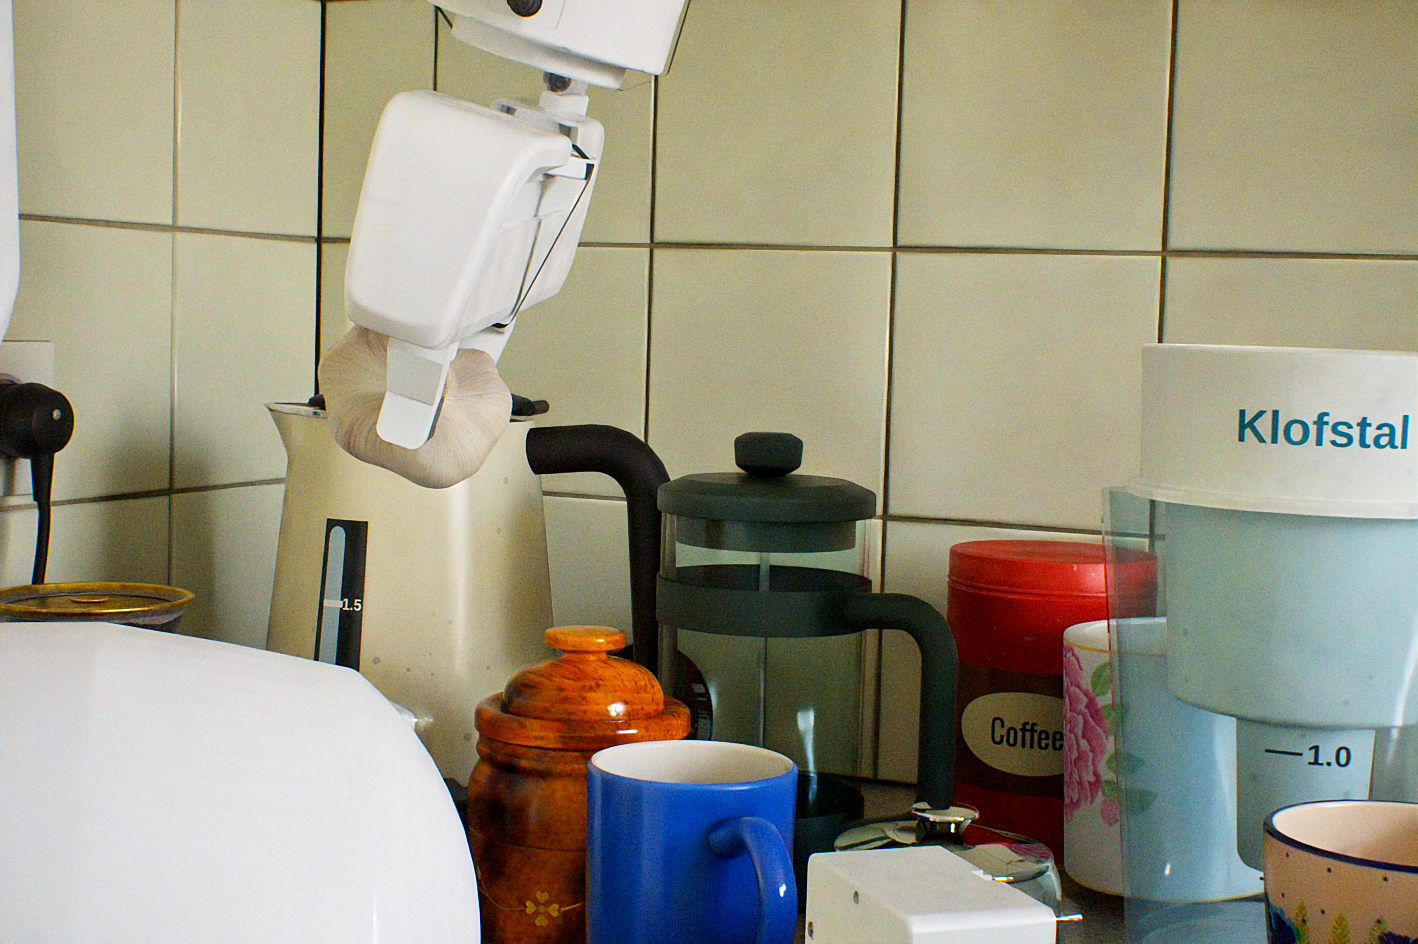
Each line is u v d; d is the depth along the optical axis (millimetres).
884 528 1178
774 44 1188
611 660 872
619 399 1239
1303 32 1070
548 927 838
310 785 327
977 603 1023
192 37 1194
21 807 308
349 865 322
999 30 1134
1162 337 1110
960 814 804
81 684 327
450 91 1276
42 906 302
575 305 1248
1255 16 1079
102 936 303
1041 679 1006
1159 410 772
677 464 1226
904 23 1159
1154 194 1105
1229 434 741
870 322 1173
